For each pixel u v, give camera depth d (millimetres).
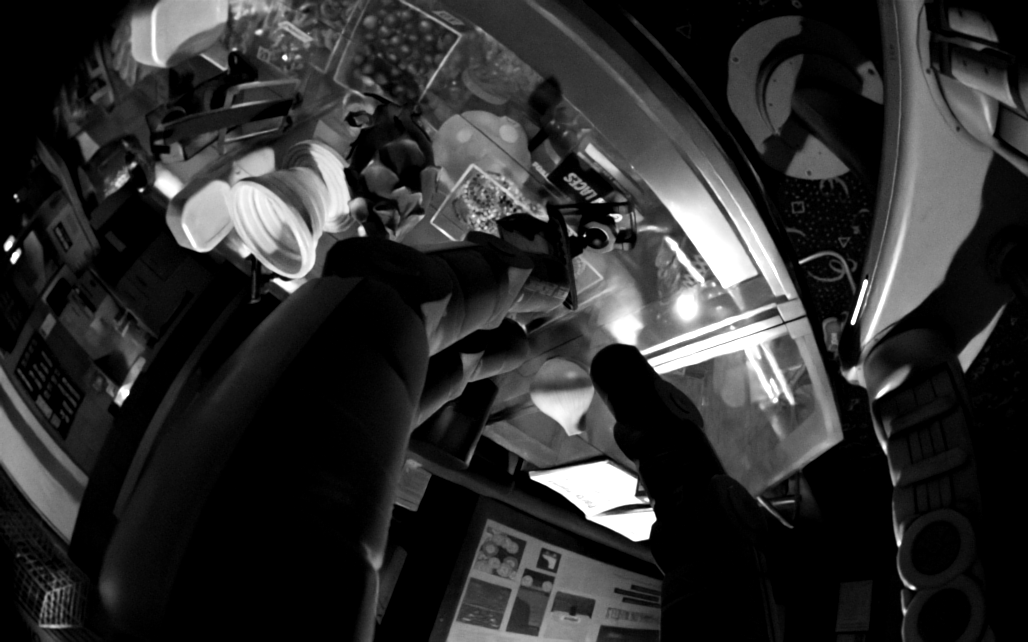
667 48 639
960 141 113
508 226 255
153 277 1584
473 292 53
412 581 753
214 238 297
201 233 271
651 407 87
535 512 932
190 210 235
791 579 3165
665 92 162
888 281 284
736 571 50
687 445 77
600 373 100
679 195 232
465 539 818
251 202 228
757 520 64
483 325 67
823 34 392
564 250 210
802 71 478
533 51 160
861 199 777
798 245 1038
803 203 899
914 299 279
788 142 665
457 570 779
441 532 835
